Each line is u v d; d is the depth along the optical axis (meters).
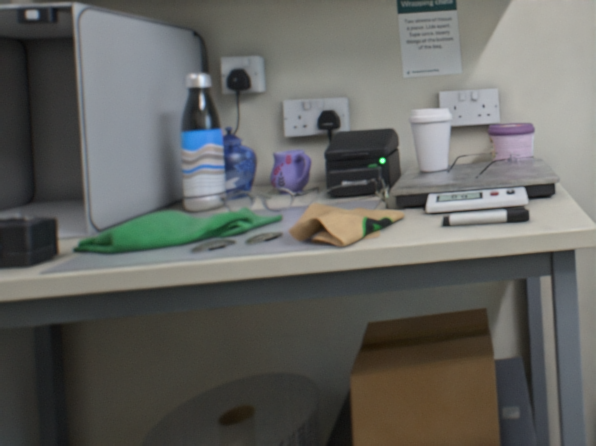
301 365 1.253
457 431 0.862
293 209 0.938
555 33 1.319
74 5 0.825
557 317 0.741
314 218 0.697
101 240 0.719
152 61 1.015
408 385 0.850
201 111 0.975
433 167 1.042
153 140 1.004
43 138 1.164
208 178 0.974
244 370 1.239
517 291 1.308
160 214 0.777
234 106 1.236
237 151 1.078
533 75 1.313
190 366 1.226
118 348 1.209
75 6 0.826
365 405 0.839
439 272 0.728
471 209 0.868
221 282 0.697
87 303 0.679
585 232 0.714
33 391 1.184
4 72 1.103
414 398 0.852
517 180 0.907
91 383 1.203
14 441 1.130
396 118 1.276
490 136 1.202
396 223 0.803
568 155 1.322
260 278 0.702
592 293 1.329
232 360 1.236
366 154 1.037
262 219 0.853
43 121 1.164
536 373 1.246
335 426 0.969
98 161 0.856
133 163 0.942
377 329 0.989
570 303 0.743
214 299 0.696
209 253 0.690
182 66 1.118
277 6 1.247
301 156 1.085
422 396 0.854
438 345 0.914
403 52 1.277
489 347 0.896
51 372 1.133
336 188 1.022
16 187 1.116
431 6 1.285
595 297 1.330
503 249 0.702
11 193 1.103
